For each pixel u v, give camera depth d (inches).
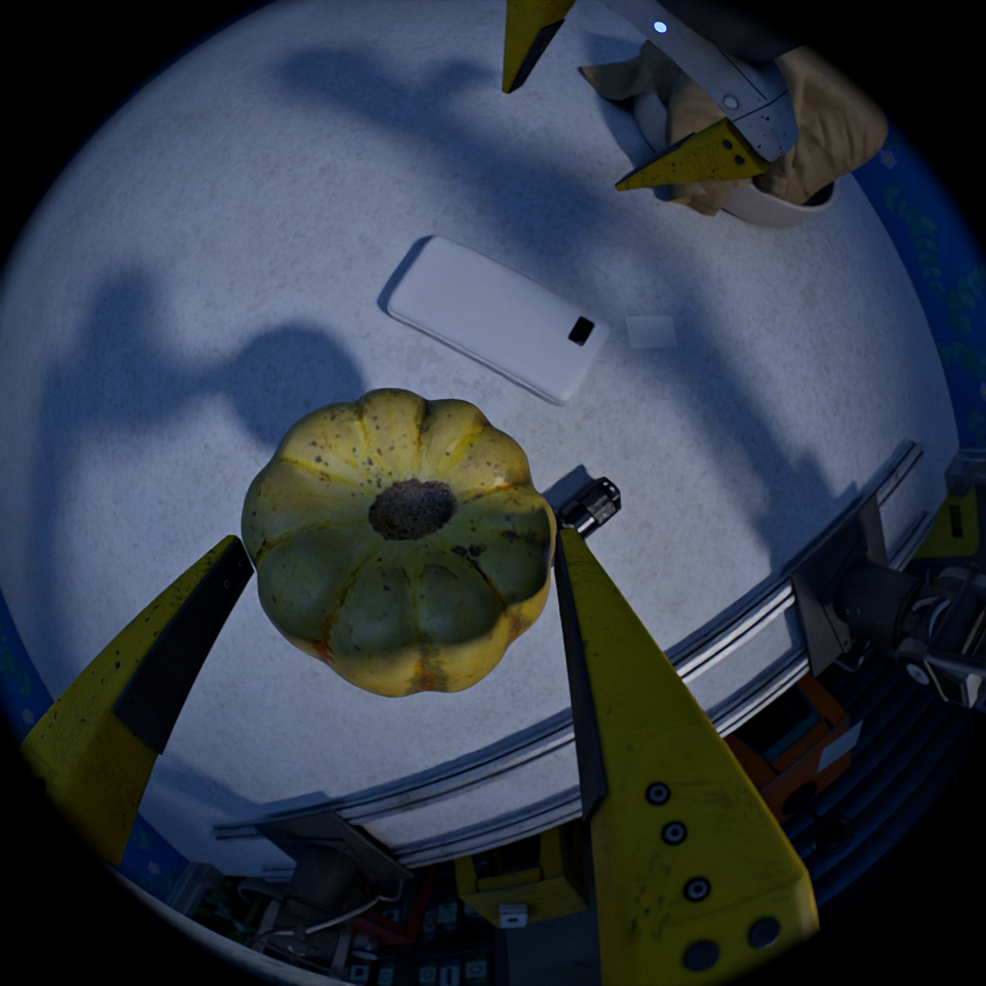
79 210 8.89
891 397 11.40
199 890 11.33
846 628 11.05
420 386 10.88
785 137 3.14
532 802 12.61
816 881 17.01
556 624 11.75
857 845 17.24
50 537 10.78
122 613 11.29
